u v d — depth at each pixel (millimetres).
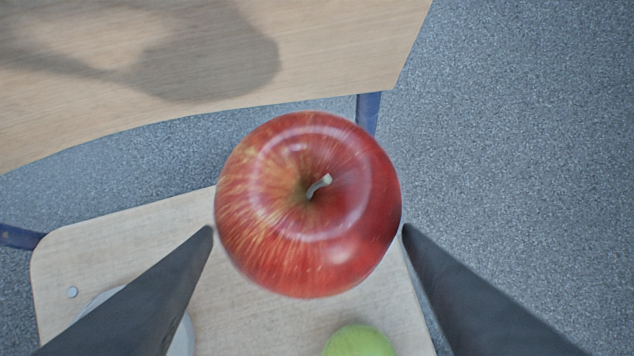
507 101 958
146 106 295
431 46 979
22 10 176
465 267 137
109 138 963
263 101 321
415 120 956
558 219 921
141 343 104
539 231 919
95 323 107
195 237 162
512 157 941
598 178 932
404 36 244
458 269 135
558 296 900
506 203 928
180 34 212
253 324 462
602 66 965
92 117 291
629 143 941
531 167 937
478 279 129
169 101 295
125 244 476
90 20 190
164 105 300
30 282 923
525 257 912
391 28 233
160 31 207
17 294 921
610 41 972
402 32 239
